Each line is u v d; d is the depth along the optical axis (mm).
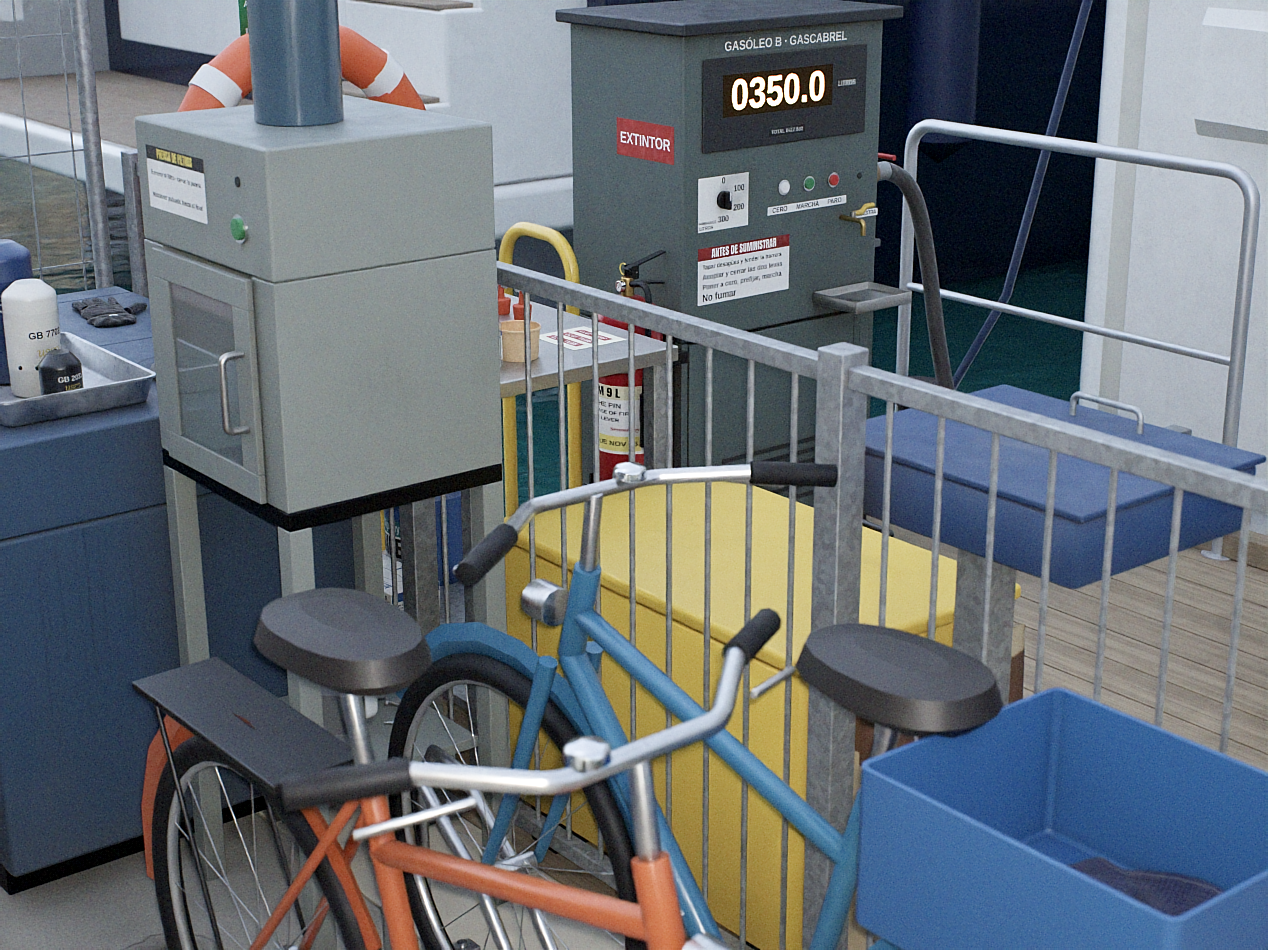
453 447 3156
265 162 2822
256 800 3790
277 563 3580
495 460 3216
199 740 2675
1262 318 5489
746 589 2894
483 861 2876
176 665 3500
